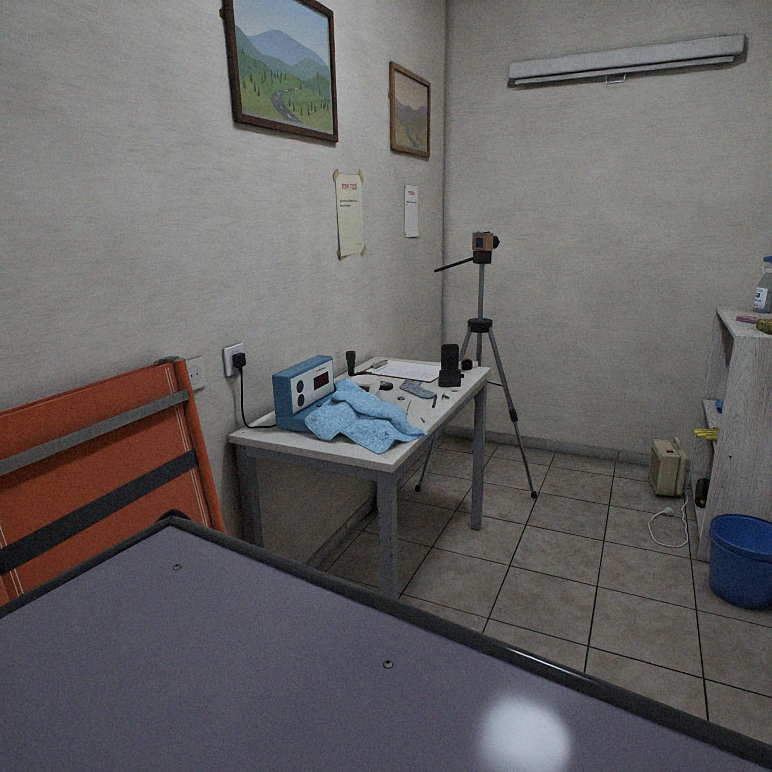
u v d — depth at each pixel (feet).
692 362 9.288
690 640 5.973
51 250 3.606
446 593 6.778
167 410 4.229
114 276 4.055
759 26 7.756
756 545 6.810
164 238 4.435
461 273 10.495
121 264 4.098
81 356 3.883
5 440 3.176
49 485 3.398
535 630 6.155
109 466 3.771
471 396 6.879
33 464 3.314
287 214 5.896
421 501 8.948
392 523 4.909
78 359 3.865
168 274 4.513
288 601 1.480
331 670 1.253
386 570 5.054
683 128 8.443
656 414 9.754
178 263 4.596
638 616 6.338
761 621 6.229
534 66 8.819
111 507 3.772
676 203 8.751
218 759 1.052
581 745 1.066
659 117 8.529
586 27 8.595
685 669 5.599
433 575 7.118
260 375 5.773
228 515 5.546
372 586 6.929
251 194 5.334
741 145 8.209
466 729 1.103
